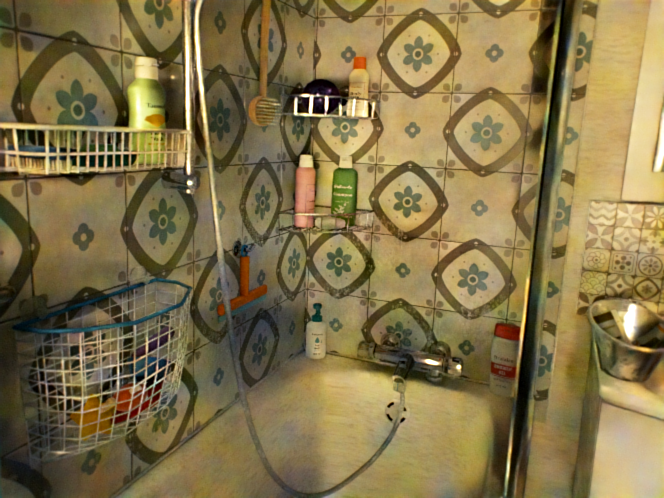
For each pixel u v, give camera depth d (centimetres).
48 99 86.2
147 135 95.6
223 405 143.4
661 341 112.0
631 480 110.0
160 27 106.9
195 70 117.9
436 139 159.9
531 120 150.1
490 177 156.2
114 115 98.6
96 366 101.4
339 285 178.1
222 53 126.1
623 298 149.0
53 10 85.4
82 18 90.3
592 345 148.7
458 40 153.6
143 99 94.2
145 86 94.2
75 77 90.3
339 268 177.2
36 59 83.6
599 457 113.1
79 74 90.9
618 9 139.9
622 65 141.4
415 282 168.9
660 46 136.2
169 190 114.4
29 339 87.8
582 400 157.7
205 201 126.3
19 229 84.0
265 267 155.8
